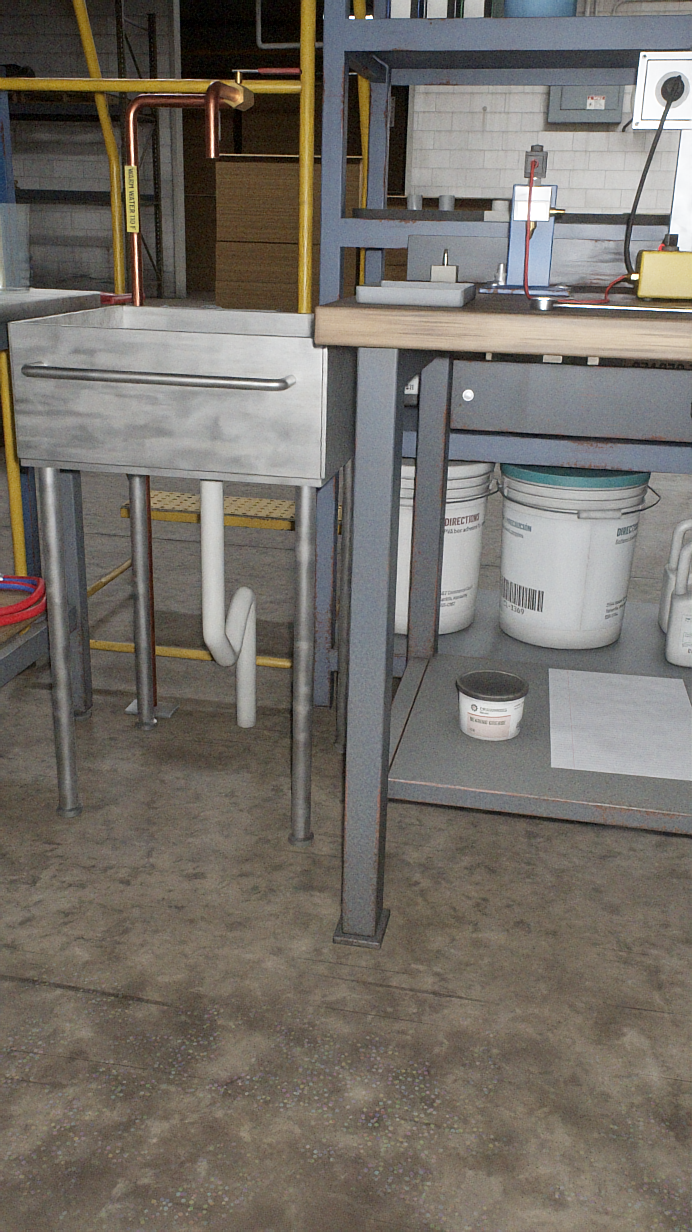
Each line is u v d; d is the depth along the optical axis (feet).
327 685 7.720
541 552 7.524
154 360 5.306
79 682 7.421
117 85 6.905
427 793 5.255
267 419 5.288
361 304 4.387
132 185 6.561
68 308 6.411
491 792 5.188
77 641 7.325
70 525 7.069
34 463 5.620
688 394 6.146
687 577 7.434
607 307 4.287
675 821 5.051
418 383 7.922
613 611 7.720
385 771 5.084
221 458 5.395
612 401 6.237
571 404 6.286
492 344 4.165
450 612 7.892
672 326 4.022
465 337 4.177
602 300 4.801
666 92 5.516
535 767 5.422
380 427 4.464
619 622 7.845
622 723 5.932
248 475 5.416
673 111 5.643
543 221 5.433
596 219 6.797
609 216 6.763
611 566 7.546
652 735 5.801
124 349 5.318
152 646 7.517
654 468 6.820
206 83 6.801
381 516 4.580
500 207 7.607
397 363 4.376
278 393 5.237
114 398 5.406
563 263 6.233
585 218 6.819
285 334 6.527
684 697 6.287
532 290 5.278
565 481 7.265
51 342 5.380
